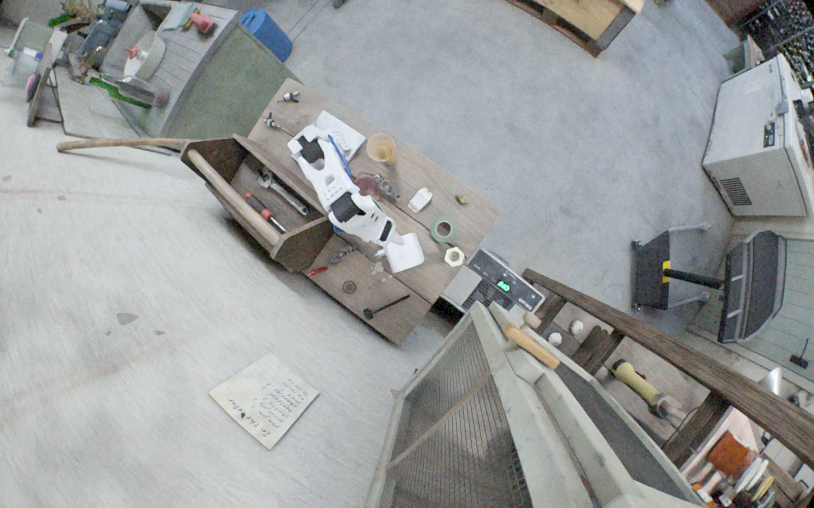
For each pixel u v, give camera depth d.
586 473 0.107
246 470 0.212
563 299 0.955
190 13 0.607
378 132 0.642
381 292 0.680
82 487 0.059
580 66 1.233
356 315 0.749
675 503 0.078
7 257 0.094
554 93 1.285
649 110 1.185
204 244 0.531
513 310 0.925
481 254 0.921
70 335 0.152
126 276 0.291
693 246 1.222
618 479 0.087
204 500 0.149
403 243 0.515
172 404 0.214
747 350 0.680
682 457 0.213
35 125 0.209
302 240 0.534
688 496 0.116
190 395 0.242
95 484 0.074
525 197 1.377
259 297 0.523
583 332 0.923
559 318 0.932
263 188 0.687
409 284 0.669
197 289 0.405
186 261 0.438
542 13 1.198
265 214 0.668
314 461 0.280
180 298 0.356
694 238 1.215
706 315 1.148
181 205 0.582
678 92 1.110
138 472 0.121
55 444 0.062
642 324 0.469
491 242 1.425
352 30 1.395
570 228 1.357
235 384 0.302
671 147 1.185
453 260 0.611
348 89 1.441
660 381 0.538
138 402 0.180
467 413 0.252
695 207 1.193
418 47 1.360
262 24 1.094
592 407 0.261
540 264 1.399
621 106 1.221
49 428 0.066
